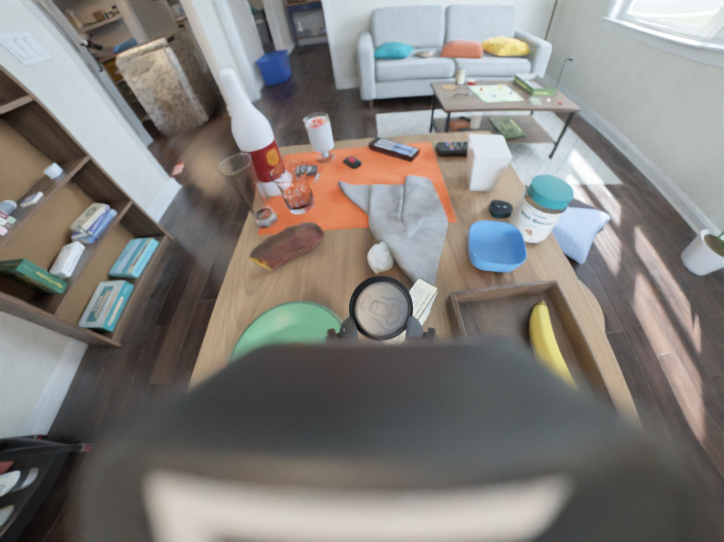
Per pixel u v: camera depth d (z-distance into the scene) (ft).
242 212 5.734
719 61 3.524
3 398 2.670
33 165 3.139
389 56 7.159
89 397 3.388
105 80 6.733
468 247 1.475
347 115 8.292
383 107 8.452
